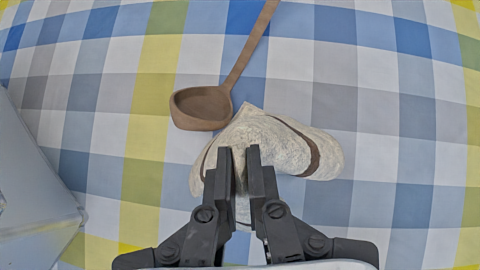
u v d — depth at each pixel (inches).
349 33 13.44
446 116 12.51
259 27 12.86
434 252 11.90
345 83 13.23
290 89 13.47
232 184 5.26
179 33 14.34
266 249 4.57
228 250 13.03
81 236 13.85
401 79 12.95
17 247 8.81
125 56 14.56
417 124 12.66
